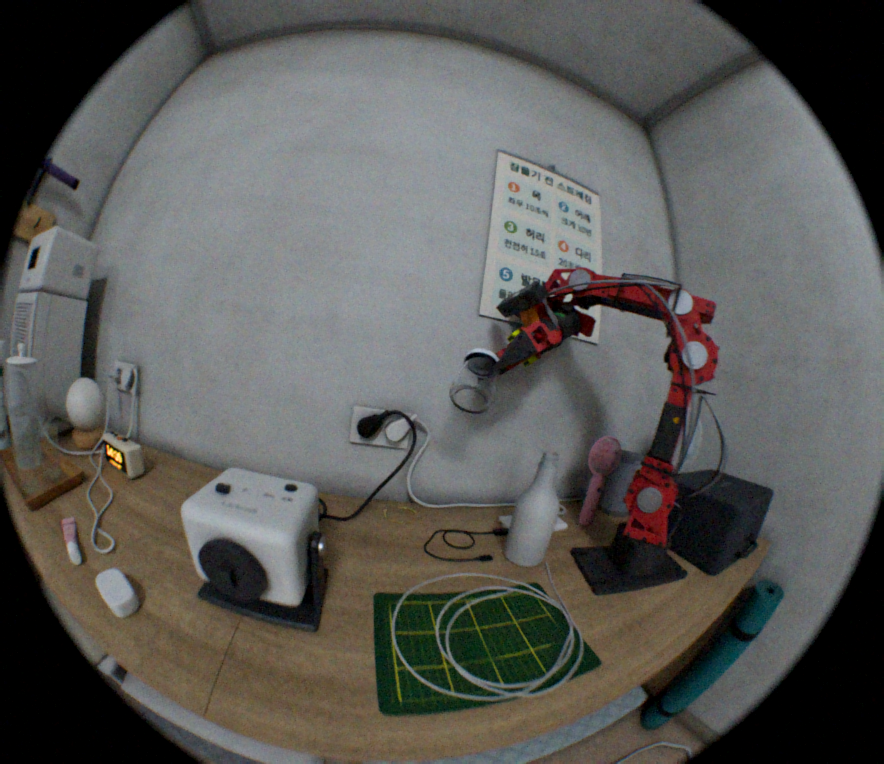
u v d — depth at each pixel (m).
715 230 0.527
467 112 0.547
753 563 0.217
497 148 0.570
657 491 0.310
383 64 0.479
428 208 0.546
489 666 0.176
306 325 0.510
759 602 0.158
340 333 0.525
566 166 0.616
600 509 0.581
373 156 0.510
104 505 0.169
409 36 0.477
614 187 0.657
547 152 0.601
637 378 0.694
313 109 0.460
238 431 0.487
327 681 0.130
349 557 0.339
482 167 0.565
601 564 0.348
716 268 0.552
